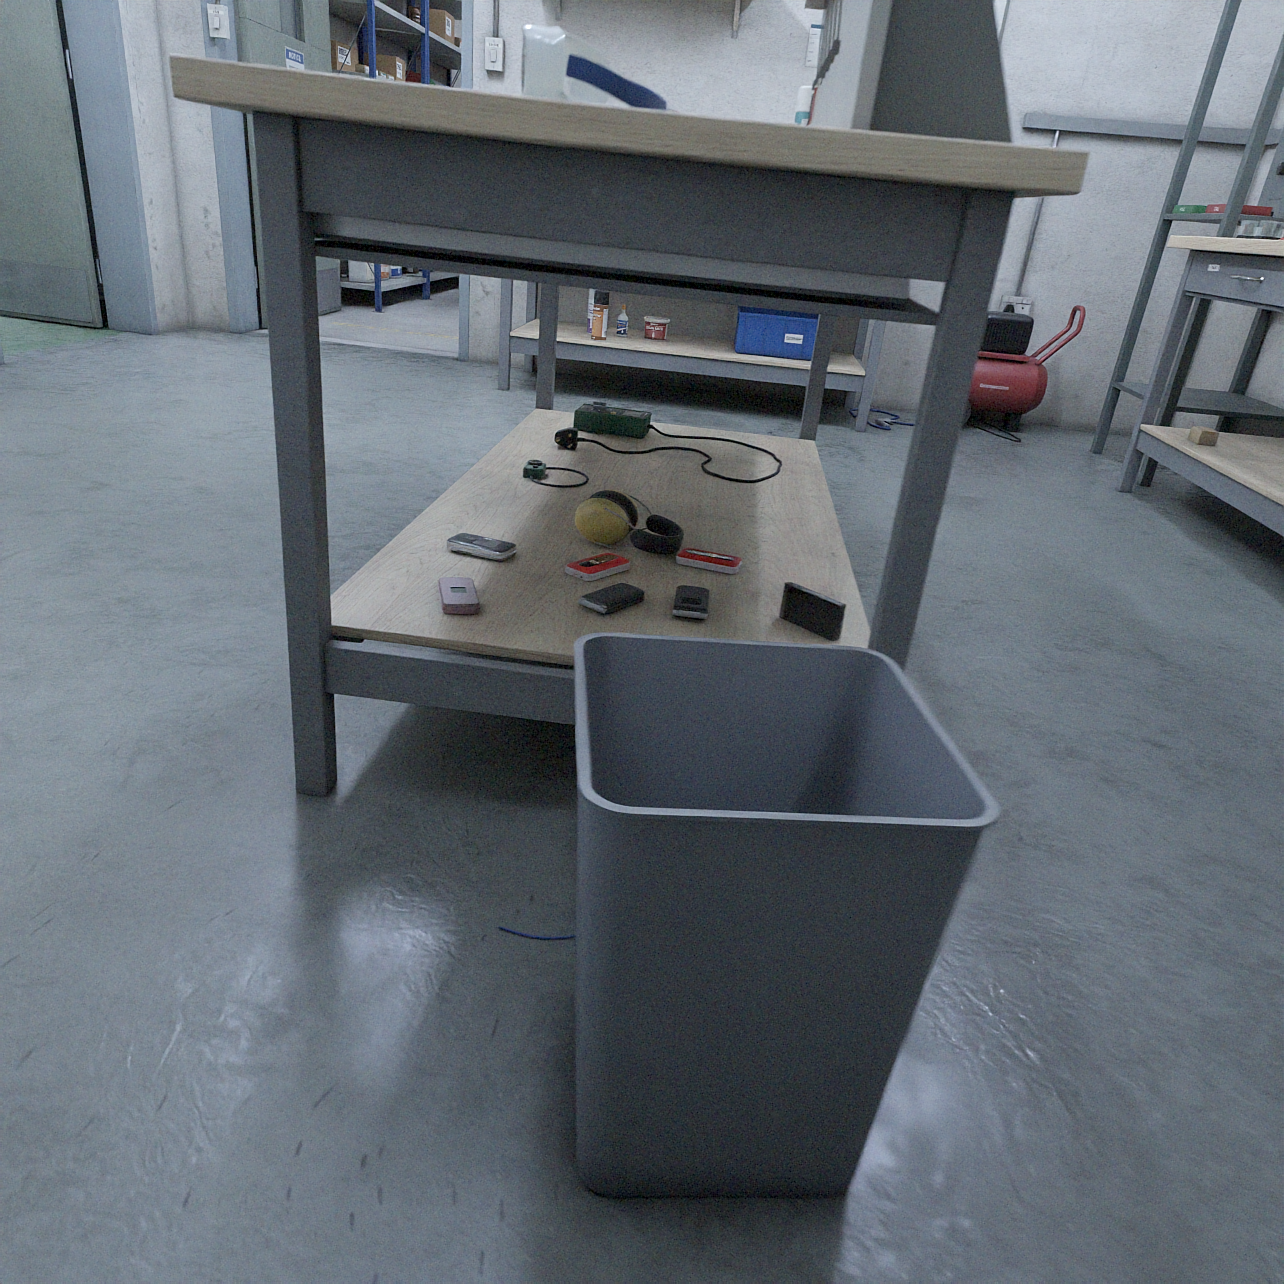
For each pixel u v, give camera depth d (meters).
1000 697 1.920
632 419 2.552
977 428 4.592
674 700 0.986
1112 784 1.650
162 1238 0.817
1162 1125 1.020
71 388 3.521
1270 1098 1.068
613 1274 0.822
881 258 1.059
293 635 1.297
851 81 1.113
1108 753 1.750
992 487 3.535
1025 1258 0.873
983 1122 0.998
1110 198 4.401
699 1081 0.820
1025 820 1.521
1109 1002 1.174
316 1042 1.007
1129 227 4.440
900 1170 0.938
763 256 1.069
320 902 1.197
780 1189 0.892
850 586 1.681
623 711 0.986
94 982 1.054
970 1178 0.938
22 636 1.758
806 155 0.976
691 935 0.745
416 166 1.066
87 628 1.811
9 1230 0.815
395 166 1.068
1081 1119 1.015
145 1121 0.911
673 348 4.266
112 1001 1.033
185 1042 0.993
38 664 1.671
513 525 1.808
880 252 1.057
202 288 4.923
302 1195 0.859
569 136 0.989
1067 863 1.427
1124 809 1.581
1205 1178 0.968
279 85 0.996
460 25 8.748
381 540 2.401
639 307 4.760
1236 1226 0.926
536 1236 0.845
